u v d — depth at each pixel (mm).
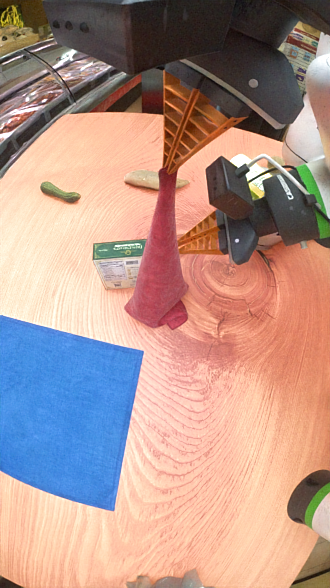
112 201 604
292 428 407
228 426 410
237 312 500
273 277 538
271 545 286
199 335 478
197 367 453
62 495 334
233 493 354
